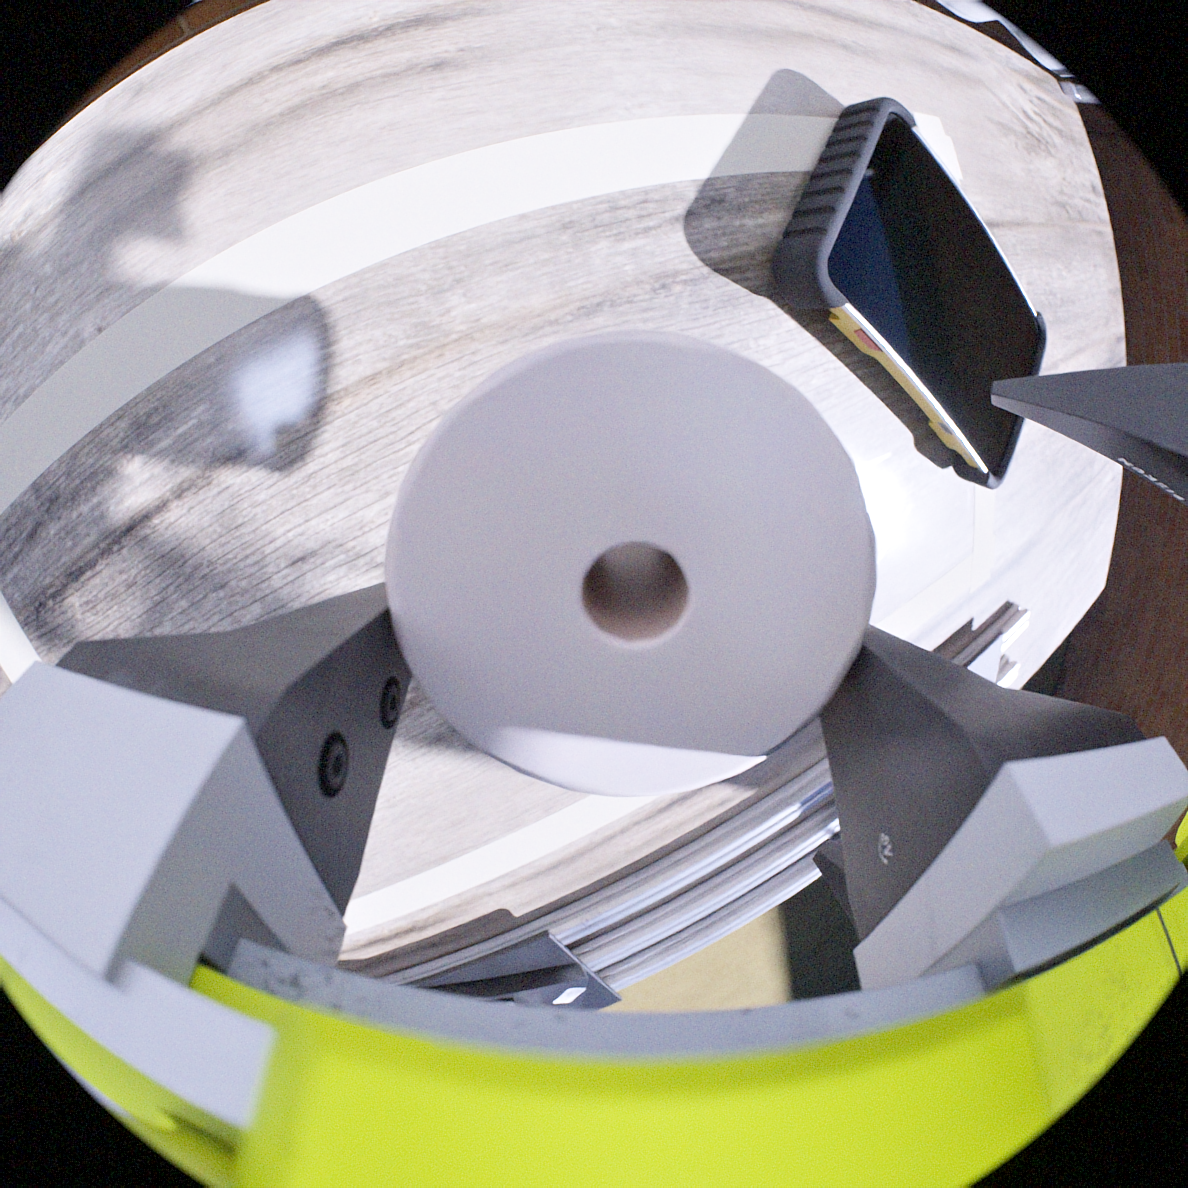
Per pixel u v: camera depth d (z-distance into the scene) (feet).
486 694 0.265
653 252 0.654
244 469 0.590
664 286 0.680
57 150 0.256
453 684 0.263
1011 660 1.565
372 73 0.420
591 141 0.557
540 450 0.223
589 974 1.206
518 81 0.487
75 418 0.460
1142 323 4.240
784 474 0.222
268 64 0.355
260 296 0.511
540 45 0.465
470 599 0.248
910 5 0.497
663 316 0.698
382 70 0.423
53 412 0.439
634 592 0.318
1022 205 0.817
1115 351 1.216
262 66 0.353
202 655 0.174
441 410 0.655
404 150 0.492
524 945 1.048
